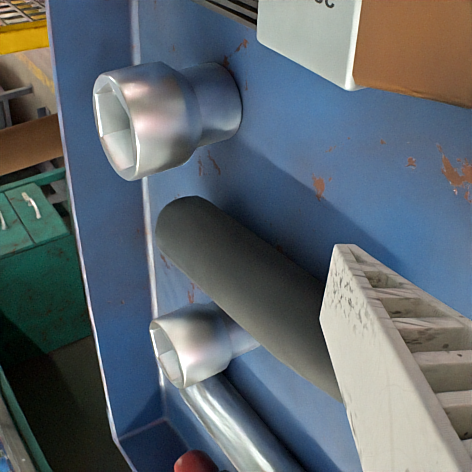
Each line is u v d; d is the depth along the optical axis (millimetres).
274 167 184
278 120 174
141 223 287
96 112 188
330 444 210
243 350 221
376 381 90
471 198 124
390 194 145
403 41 110
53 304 2578
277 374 227
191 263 194
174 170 245
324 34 127
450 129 123
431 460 70
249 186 200
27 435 1653
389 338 86
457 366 83
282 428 239
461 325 91
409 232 143
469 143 120
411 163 136
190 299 276
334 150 157
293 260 192
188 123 174
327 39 126
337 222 166
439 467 68
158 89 170
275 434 247
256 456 231
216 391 255
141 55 237
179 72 180
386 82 118
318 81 153
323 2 123
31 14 545
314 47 131
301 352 159
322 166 164
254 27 150
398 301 98
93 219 270
